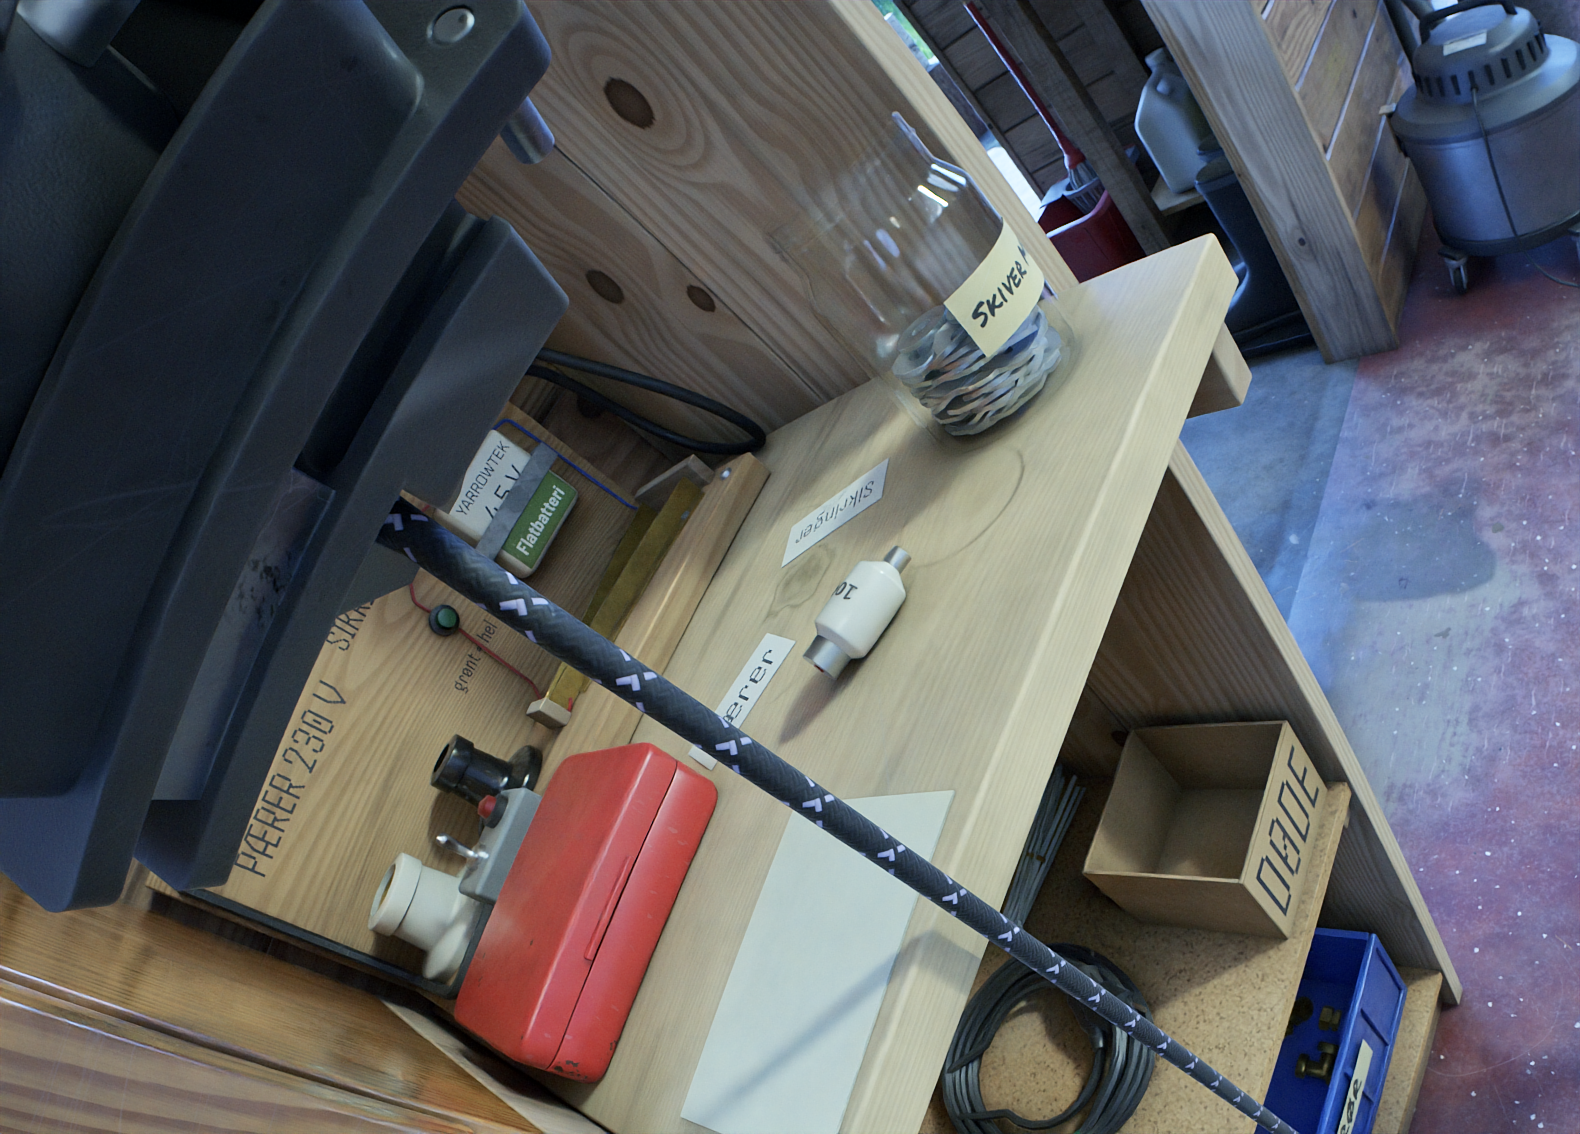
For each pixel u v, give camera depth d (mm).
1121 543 261
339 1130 179
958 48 1696
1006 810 245
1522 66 923
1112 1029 648
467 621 435
